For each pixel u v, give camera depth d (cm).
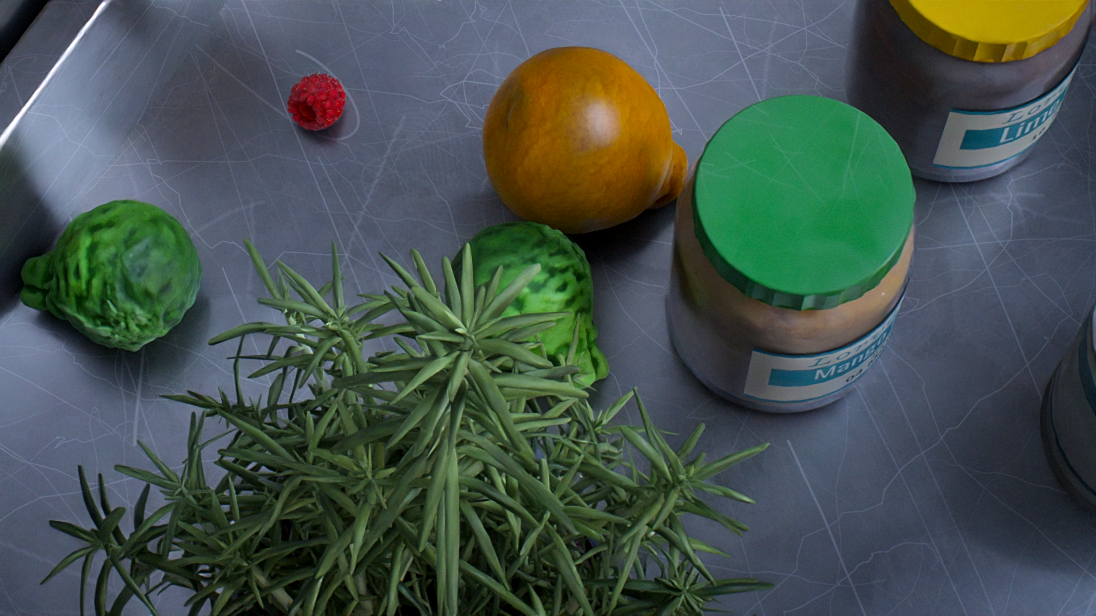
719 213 88.6
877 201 88.4
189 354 99.7
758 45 104.2
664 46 104.4
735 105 103.1
